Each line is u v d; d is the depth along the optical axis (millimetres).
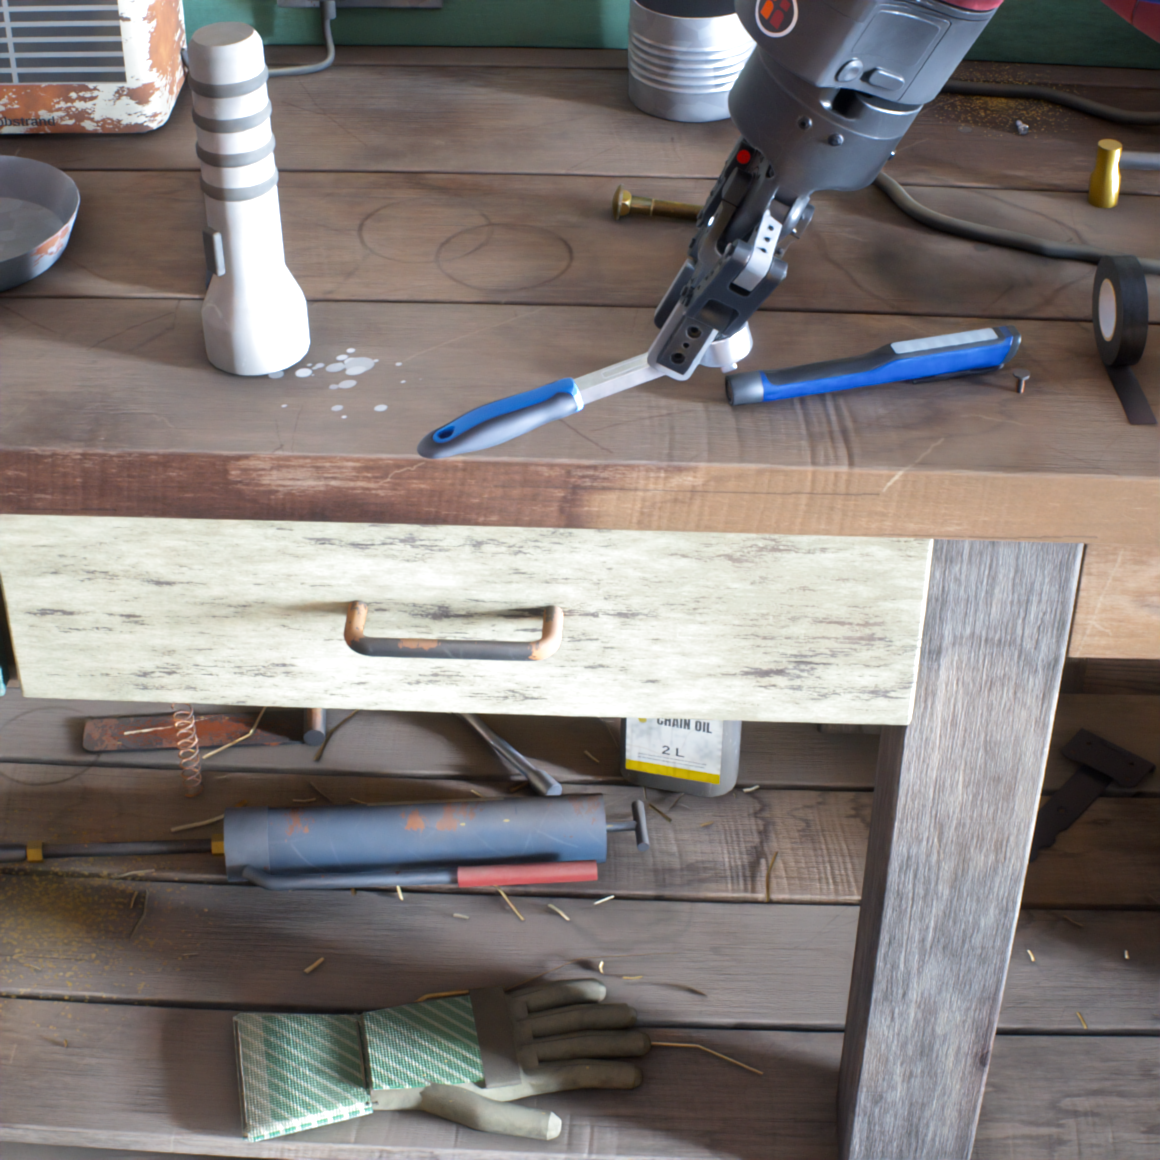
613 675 1316
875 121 956
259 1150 1651
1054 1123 1654
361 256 1359
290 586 1288
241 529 1265
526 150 1467
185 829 1904
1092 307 1282
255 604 1297
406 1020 1706
